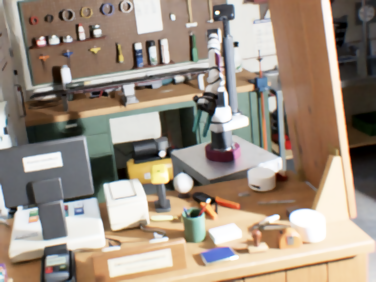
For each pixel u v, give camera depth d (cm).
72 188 173.3
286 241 159.4
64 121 366.0
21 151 168.3
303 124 190.0
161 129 438.7
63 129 367.3
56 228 173.4
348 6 430.6
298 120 193.7
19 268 169.9
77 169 171.8
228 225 173.7
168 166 401.3
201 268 156.4
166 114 436.0
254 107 379.0
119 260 153.9
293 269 161.4
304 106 184.8
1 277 154.7
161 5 410.5
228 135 235.4
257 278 160.7
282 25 185.5
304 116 187.1
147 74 415.5
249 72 407.8
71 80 416.5
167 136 440.8
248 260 157.1
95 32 401.8
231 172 222.6
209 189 206.5
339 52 394.1
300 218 164.1
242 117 236.9
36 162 169.7
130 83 371.1
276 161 229.6
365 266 164.0
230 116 235.1
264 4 410.0
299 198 189.7
